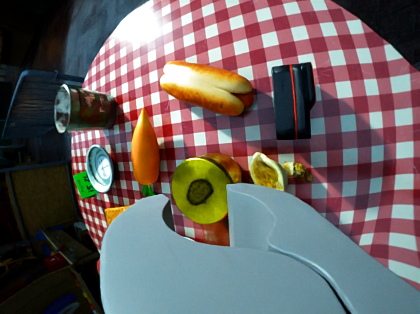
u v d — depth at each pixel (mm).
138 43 281
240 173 204
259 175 194
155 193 286
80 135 397
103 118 294
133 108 296
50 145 3147
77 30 2395
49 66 3112
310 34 161
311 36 161
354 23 132
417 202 116
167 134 264
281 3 170
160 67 261
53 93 2929
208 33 219
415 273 121
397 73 117
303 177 167
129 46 292
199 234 251
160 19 255
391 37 699
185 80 196
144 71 278
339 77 153
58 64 2797
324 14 148
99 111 282
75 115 246
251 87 184
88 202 408
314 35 159
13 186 1648
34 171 1999
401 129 120
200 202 186
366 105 140
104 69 332
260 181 196
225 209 173
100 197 374
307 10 157
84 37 2253
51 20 3358
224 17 206
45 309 824
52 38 3125
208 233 243
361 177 148
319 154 170
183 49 240
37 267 1396
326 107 163
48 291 850
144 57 276
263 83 193
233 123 214
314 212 55
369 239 138
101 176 348
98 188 337
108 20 1938
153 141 246
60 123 276
